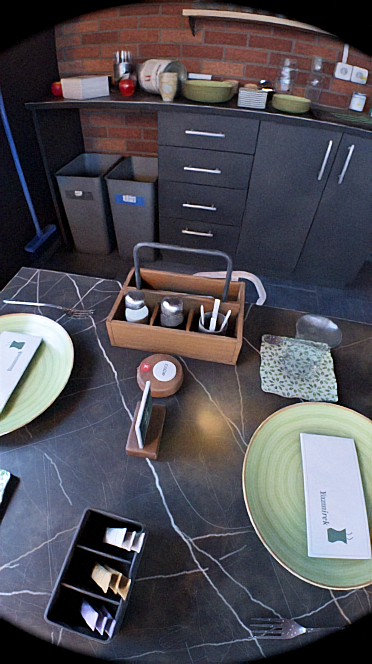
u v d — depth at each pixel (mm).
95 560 293
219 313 472
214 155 1301
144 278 549
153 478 359
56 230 1781
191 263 1871
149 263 1879
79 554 284
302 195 1351
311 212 1402
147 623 258
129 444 364
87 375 454
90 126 1714
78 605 262
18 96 1265
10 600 259
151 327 445
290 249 1579
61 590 247
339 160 1195
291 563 281
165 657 234
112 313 462
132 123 1661
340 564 287
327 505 324
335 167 1221
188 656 236
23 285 590
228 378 459
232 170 1336
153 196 1554
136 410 396
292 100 1085
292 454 376
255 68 1332
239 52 1287
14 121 1298
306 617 260
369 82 1236
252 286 1761
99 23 1256
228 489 353
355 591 274
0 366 438
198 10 1014
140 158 1763
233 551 307
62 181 1561
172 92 1176
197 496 346
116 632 231
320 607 266
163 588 282
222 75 1390
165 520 328
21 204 1515
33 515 322
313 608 266
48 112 1387
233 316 488
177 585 284
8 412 400
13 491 338
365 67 1182
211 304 476
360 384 459
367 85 1253
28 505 329
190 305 486
